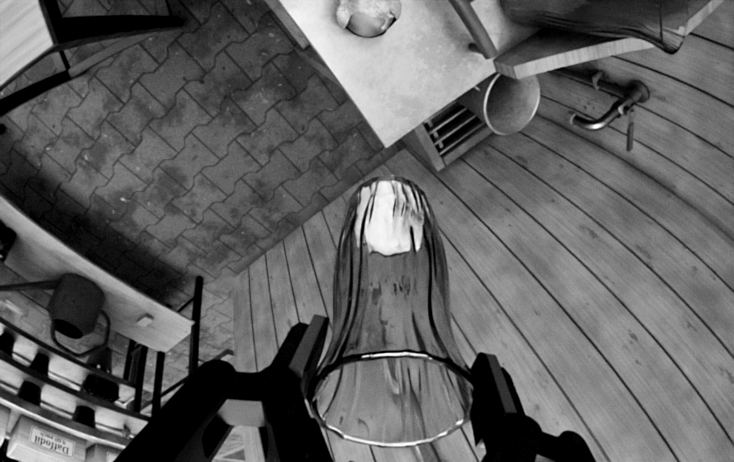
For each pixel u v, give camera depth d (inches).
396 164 51.68
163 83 35.94
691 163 19.20
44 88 21.60
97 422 35.97
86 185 39.47
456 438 23.67
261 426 3.48
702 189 19.13
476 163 41.93
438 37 12.27
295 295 46.20
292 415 3.03
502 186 37.21
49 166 35.11
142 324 43.47
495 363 4.65
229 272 58.94
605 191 28.60
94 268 35.84
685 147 19.05
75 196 39.60
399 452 25.36
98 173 39.29
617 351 20.24
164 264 53.05
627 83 21.80
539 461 3.08
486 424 3.87
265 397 3.17
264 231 55.89
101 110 34.45
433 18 11.68
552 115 37.53
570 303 25.05
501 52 13.44
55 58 24.19
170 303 58.90
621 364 19.46
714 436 11.00
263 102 42.45
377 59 12.23
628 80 21.44
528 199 34.00
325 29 10.90
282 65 40.09
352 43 11.54
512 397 4.12
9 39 7.10
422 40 12.19
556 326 24.67
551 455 3.06
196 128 41.34
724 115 13.08
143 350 53.79
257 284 53.24
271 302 48.59
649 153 24.31
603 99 26.42
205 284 58.85
